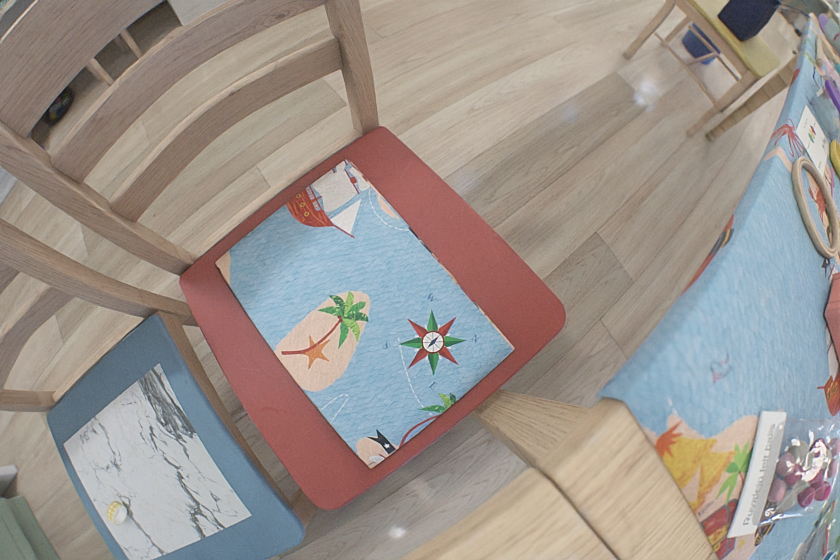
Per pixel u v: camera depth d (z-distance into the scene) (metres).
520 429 0.328
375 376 0.431
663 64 1.169
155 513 0.372
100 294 0.336
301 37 1.100
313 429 0.420
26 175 0.182
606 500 0.138
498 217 0.968
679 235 0.985
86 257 0.901
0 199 0.916
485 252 0.475
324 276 0.455
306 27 1.113
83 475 0.370
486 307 0.460
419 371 0.435
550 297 0.466
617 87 1.106
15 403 0.308
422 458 0.830
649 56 1.171
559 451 0.158
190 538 0.368
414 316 0.449
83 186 0.259
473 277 0.468
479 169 0.997
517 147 1.019
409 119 1.026
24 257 0.214
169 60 0.251
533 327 0.457
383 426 0.418
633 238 0.974
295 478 0.404
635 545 0.132
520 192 0.987
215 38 0.267
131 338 0.430
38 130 1.019
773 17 1.644
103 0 0.151
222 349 0.436
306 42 1.093
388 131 0.510
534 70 1.095
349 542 0.770
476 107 1.045
